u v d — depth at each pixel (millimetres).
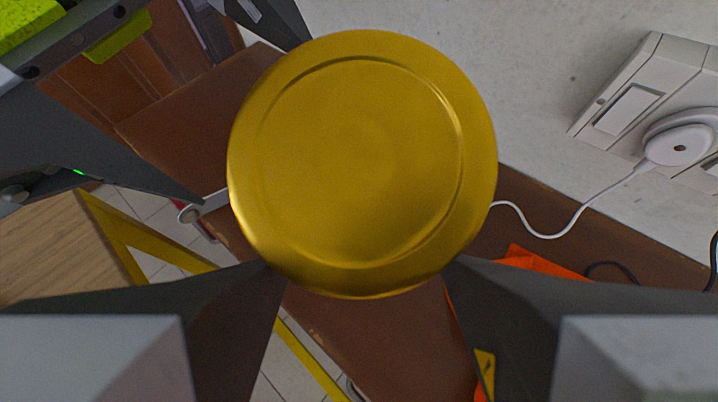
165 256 587
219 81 522
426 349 269
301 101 75
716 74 175
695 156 192
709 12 182
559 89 272
